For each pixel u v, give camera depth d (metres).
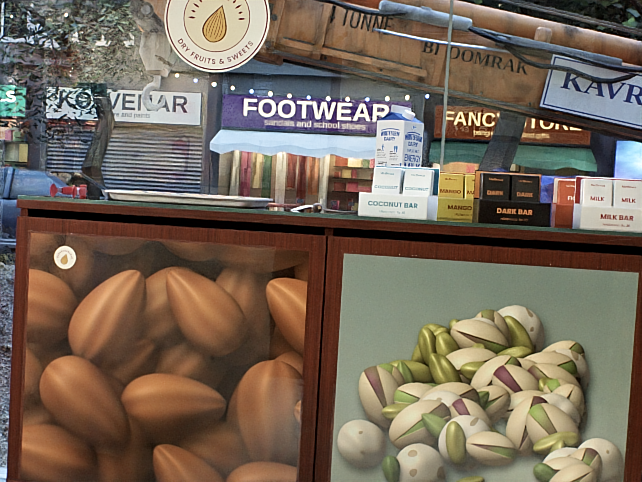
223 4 2.484
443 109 2.415
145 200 2.115
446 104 2.414
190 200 2.100
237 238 1.996
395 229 1.945
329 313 1.975
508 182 2.040
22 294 2.071
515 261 1.915
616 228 1.944
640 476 1.897
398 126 2.218
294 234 1.978
